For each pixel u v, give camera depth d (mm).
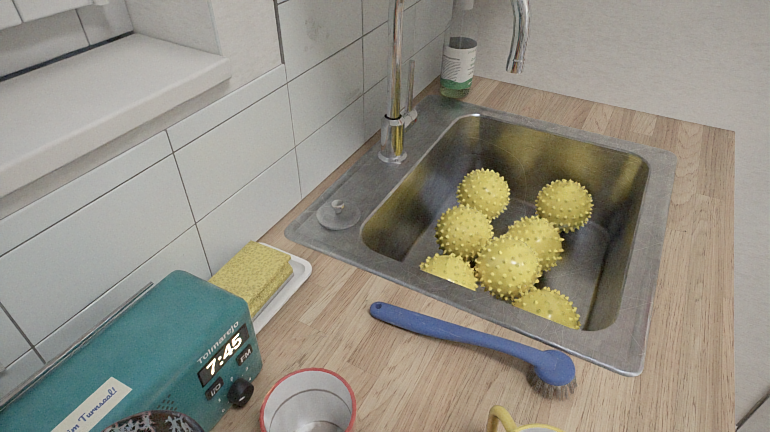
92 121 431
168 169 531
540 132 979
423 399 533
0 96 462
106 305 516
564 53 1051
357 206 783
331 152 829
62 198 437
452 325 576
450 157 1034
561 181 970
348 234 731
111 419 384
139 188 505
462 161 1079
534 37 1061
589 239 988
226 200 632
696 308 637
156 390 406
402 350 580
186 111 534
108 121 440
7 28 480
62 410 389
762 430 1359
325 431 499
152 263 554
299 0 633
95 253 484
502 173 1066
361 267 680
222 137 588
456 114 1019
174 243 573
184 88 502
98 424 381
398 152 868
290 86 673
